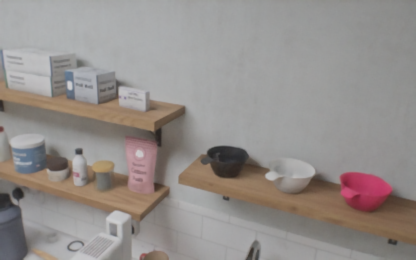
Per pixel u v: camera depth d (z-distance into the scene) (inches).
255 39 38.12
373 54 34.12
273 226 44.22
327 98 37.03
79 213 57.41
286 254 44.38
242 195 36.38
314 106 37.80
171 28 41.58
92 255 36.51
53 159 48.82
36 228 61.18
